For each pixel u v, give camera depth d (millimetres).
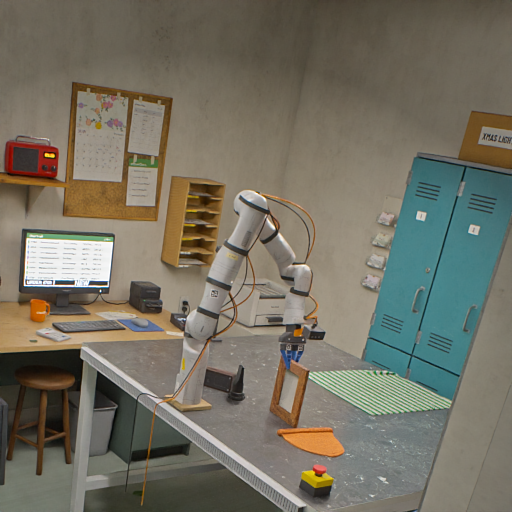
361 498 2350
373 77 4258
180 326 4232
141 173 4344
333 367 3552
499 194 3274
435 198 3530
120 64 4021
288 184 4904
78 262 4148
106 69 3992
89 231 4340
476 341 1450
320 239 4748
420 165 3570
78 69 3913
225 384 3019
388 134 4231
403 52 4080
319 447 2643
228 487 4288
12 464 4154
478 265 3401
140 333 4074
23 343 3639
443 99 3928
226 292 2632
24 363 4396
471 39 3758
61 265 4107
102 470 4248
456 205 3448
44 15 3712
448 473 1543
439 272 3568
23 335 3749
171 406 2807
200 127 4439
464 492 1519
